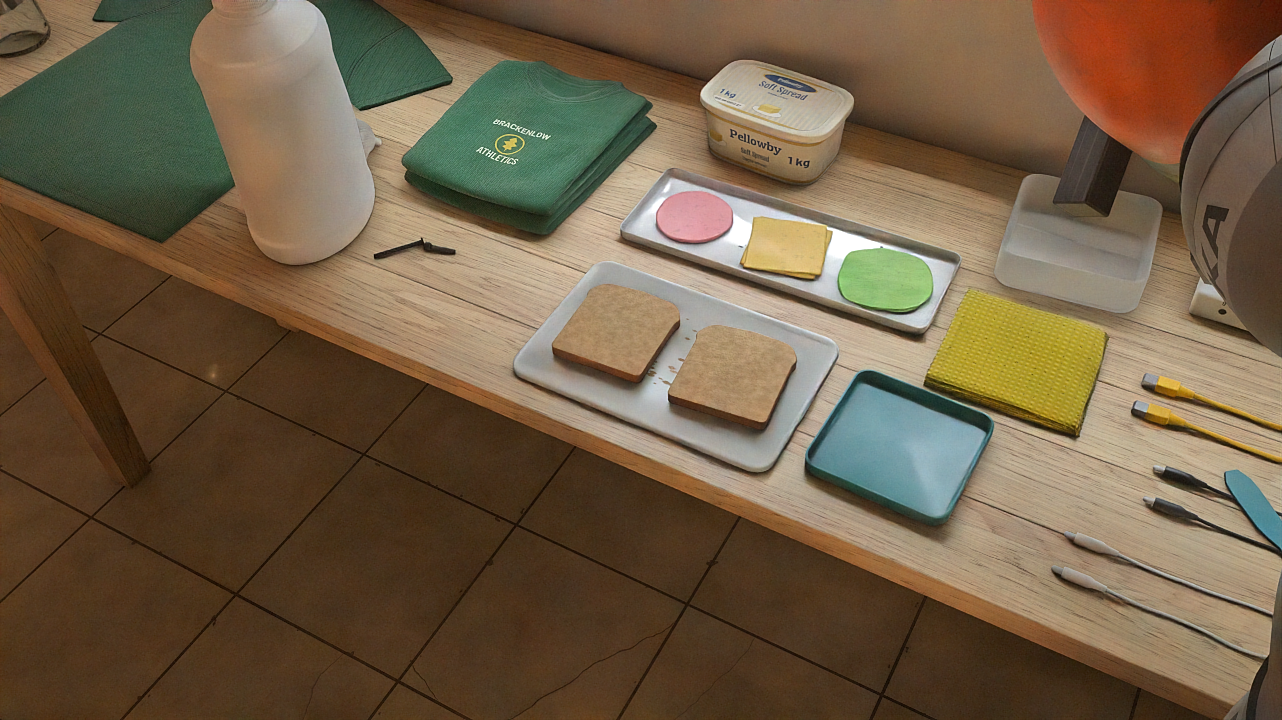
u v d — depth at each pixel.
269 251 1.298
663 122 1.485
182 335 2.358
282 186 1.230
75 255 2.534
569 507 2.039
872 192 1.377
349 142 1.277
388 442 2.151
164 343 2.344
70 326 1.844
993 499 1.070
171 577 1.965
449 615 1.898
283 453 2.141
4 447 2.170
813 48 1.438
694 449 1.120
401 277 1.299
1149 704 1.763
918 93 1.406
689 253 1.293
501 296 1.273
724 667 1.821
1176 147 0.651
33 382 2.281
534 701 1.791
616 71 1.567
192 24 1.666
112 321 2.391
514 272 1.299
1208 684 0.942
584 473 2.089
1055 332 1.189
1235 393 1.149
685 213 1.348
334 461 2.124
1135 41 0.588
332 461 2.124
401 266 1.311
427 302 1.270
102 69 1.592
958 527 1.050
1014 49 1.310
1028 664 1.812
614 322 1.211
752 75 1.414
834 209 1.358
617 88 1.482
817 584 1.919
